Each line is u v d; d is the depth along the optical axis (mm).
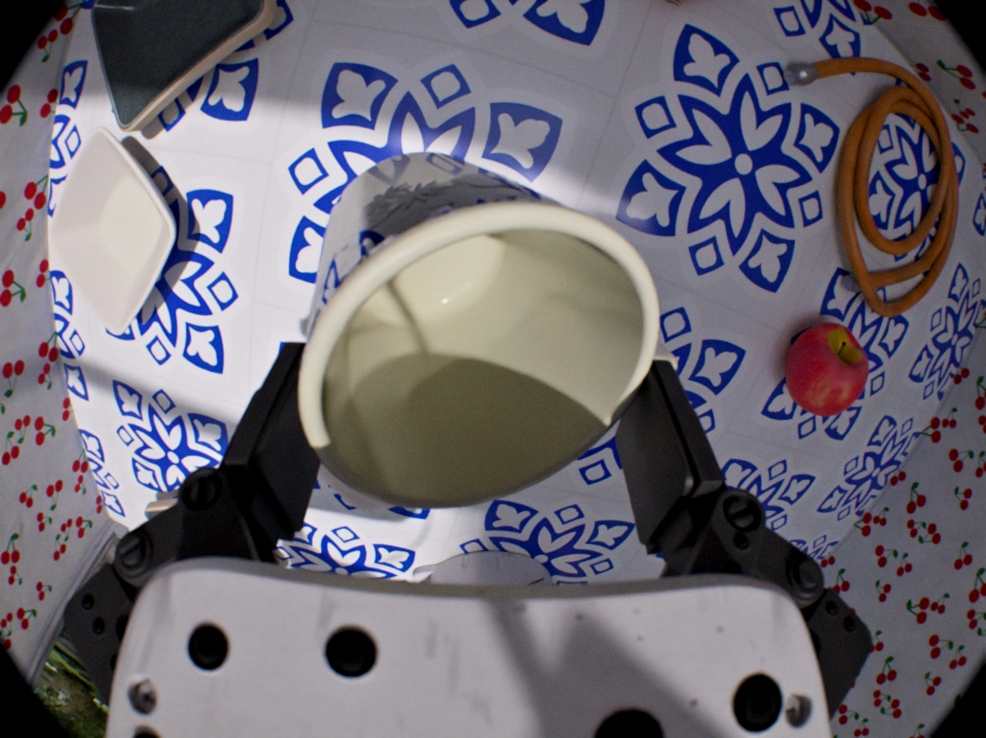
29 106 153
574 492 398
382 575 462
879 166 245
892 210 263
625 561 458
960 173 231
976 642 185
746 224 279
